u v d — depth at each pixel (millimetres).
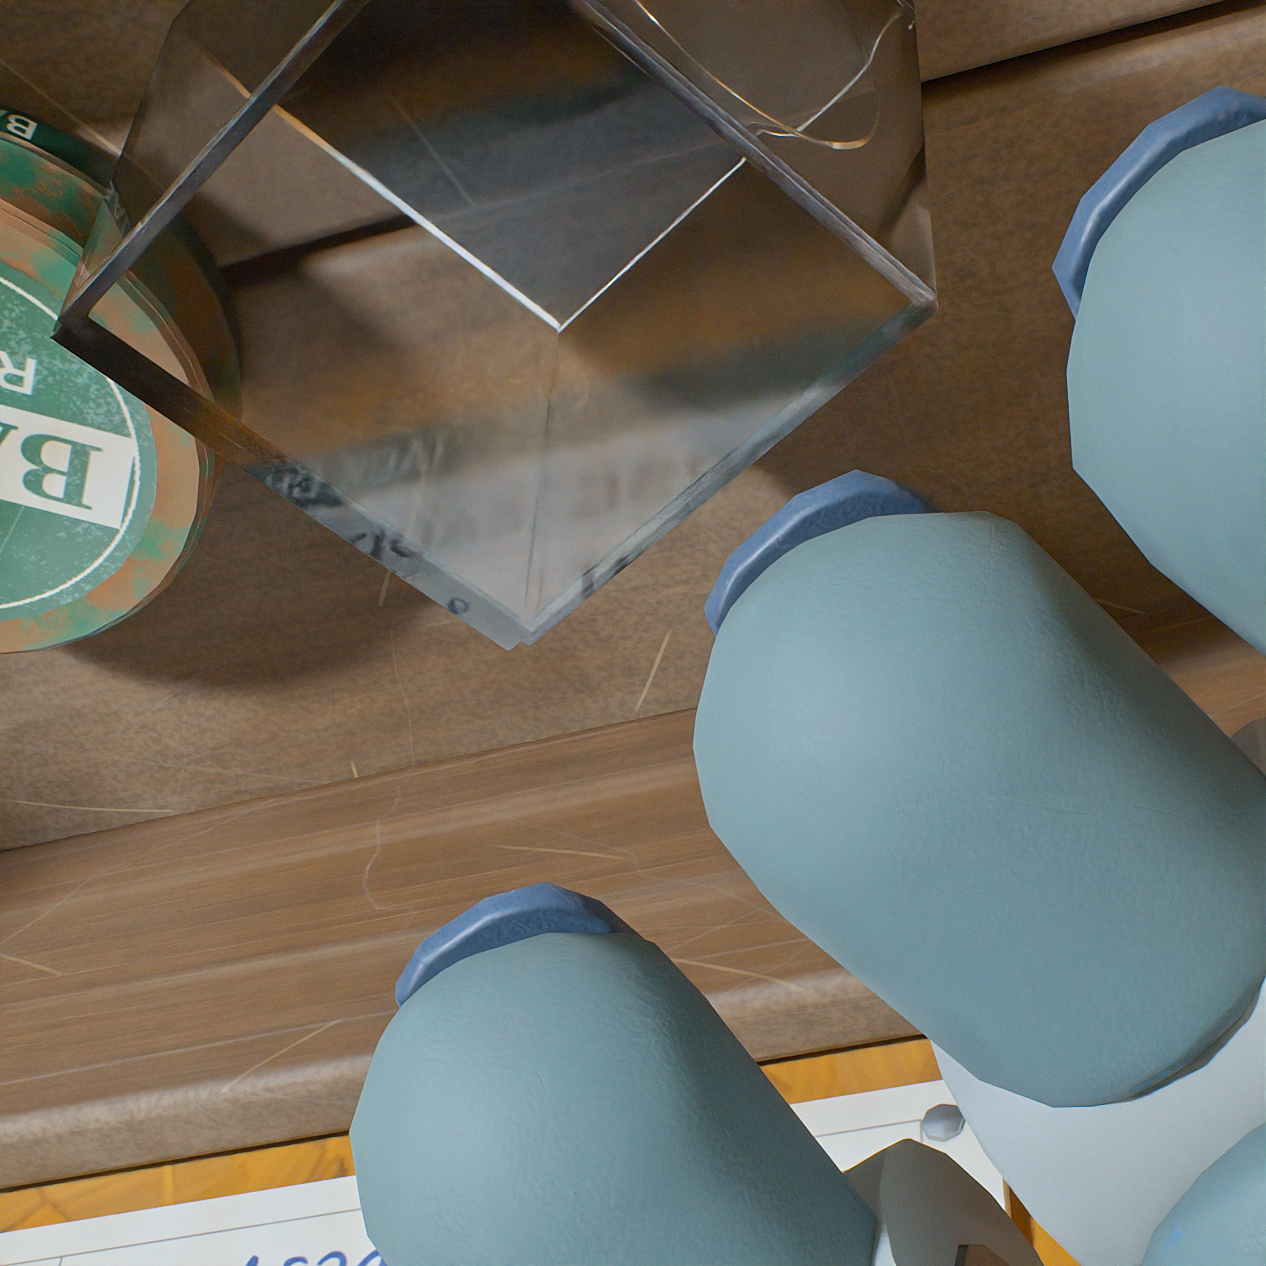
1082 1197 130
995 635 118
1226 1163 127
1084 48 350
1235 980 124
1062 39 344
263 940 428
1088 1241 131
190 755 454
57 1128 414
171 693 442
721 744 124
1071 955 122
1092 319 106
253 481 406
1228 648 402
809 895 123
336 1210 397
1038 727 118
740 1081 129
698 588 419
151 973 431
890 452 396
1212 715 392
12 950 448
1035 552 124
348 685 439
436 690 439
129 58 352
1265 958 125
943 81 357
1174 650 406
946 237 367
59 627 394
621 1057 125
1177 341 101
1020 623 119
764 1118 129
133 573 385
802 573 123
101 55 352
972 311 376
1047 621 120
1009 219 364
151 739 451
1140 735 121
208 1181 419
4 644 397
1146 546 110
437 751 450
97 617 392
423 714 443
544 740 442
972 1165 363
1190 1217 127
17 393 361
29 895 458
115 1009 427
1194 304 100
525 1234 123
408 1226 126
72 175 351
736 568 133
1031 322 377
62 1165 421
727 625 127
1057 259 116
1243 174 101
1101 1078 126
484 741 448
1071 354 109
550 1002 127
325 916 427
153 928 439
